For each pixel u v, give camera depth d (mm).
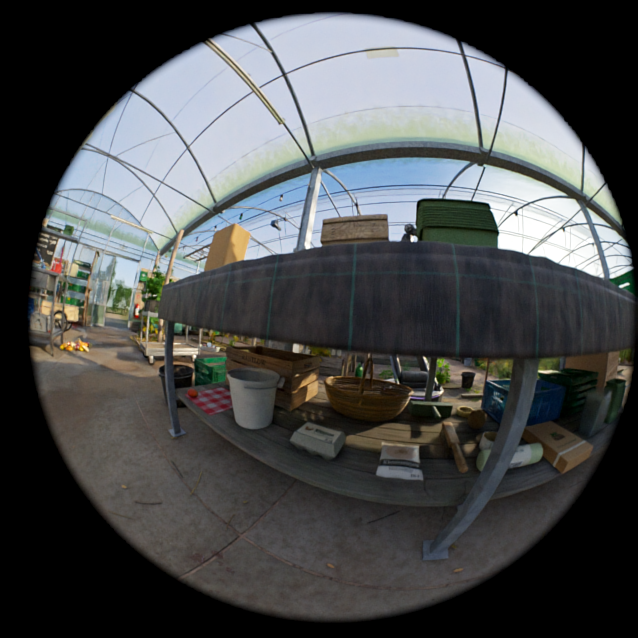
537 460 142
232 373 590
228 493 337
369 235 303
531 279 147
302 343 268
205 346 2912
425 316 210
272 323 295
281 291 295
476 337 181
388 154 1292
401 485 283
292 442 432
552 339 123
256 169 1733
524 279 153
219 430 439
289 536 226
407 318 219
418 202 287
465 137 818
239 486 391
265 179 1772
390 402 635
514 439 144
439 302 205
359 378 936
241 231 575
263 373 684
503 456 145
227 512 252
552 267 126
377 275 239
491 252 178
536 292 143
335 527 280
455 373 2630
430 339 204
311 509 354
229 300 347
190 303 429
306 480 313
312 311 268
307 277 279
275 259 310
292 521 289
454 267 199
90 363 533
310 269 279
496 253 175
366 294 242
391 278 231
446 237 259
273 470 534
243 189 1926
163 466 302
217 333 5879
